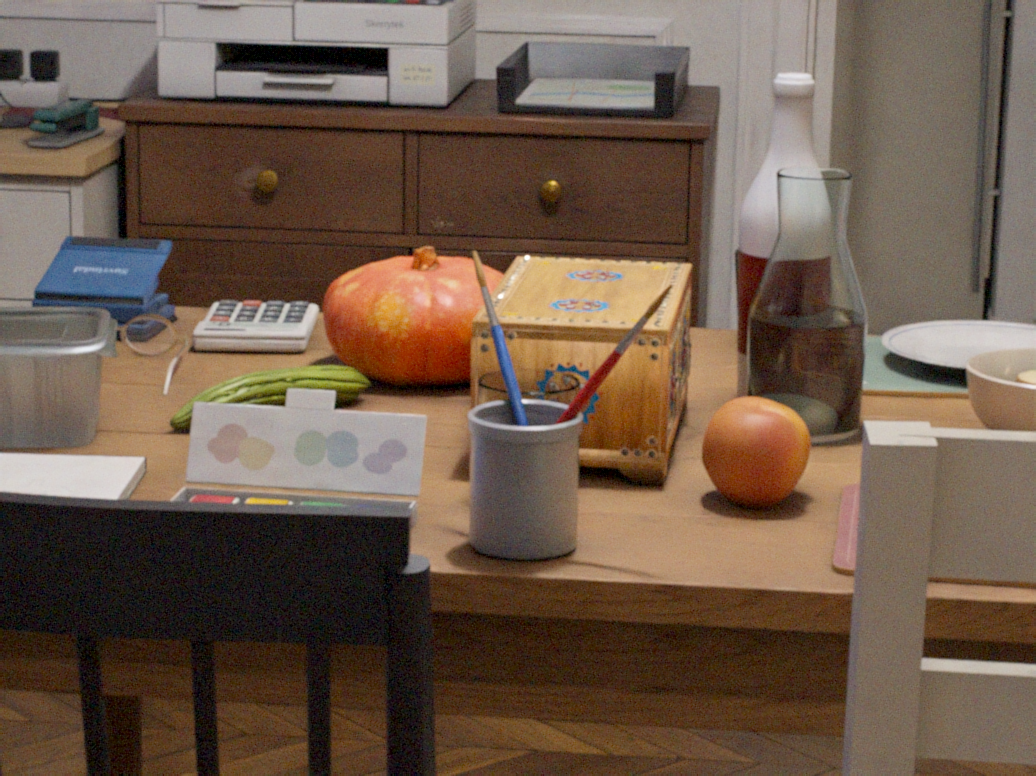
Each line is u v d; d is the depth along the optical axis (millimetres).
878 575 1331
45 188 3529
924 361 2292
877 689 1353
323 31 3606
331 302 2240
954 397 2225
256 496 1848
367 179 3611
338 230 3634
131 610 1427
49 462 1929
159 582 1422
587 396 1751
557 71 3908
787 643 1768
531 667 1793
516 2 3976
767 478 1856
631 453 1935
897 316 5883
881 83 5761
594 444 1937
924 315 5876
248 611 1424
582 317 1943
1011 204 5690
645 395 1923
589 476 1962
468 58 3831
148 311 2385
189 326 2449
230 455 1860
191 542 1416
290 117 3590
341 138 3601
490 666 1796
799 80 2113
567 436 1736
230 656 1816
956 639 1698
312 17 3603
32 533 1425
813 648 1767
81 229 3538
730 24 3947
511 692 1799
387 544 1412
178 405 2152
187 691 1826
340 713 3519
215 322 2370
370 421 1851
